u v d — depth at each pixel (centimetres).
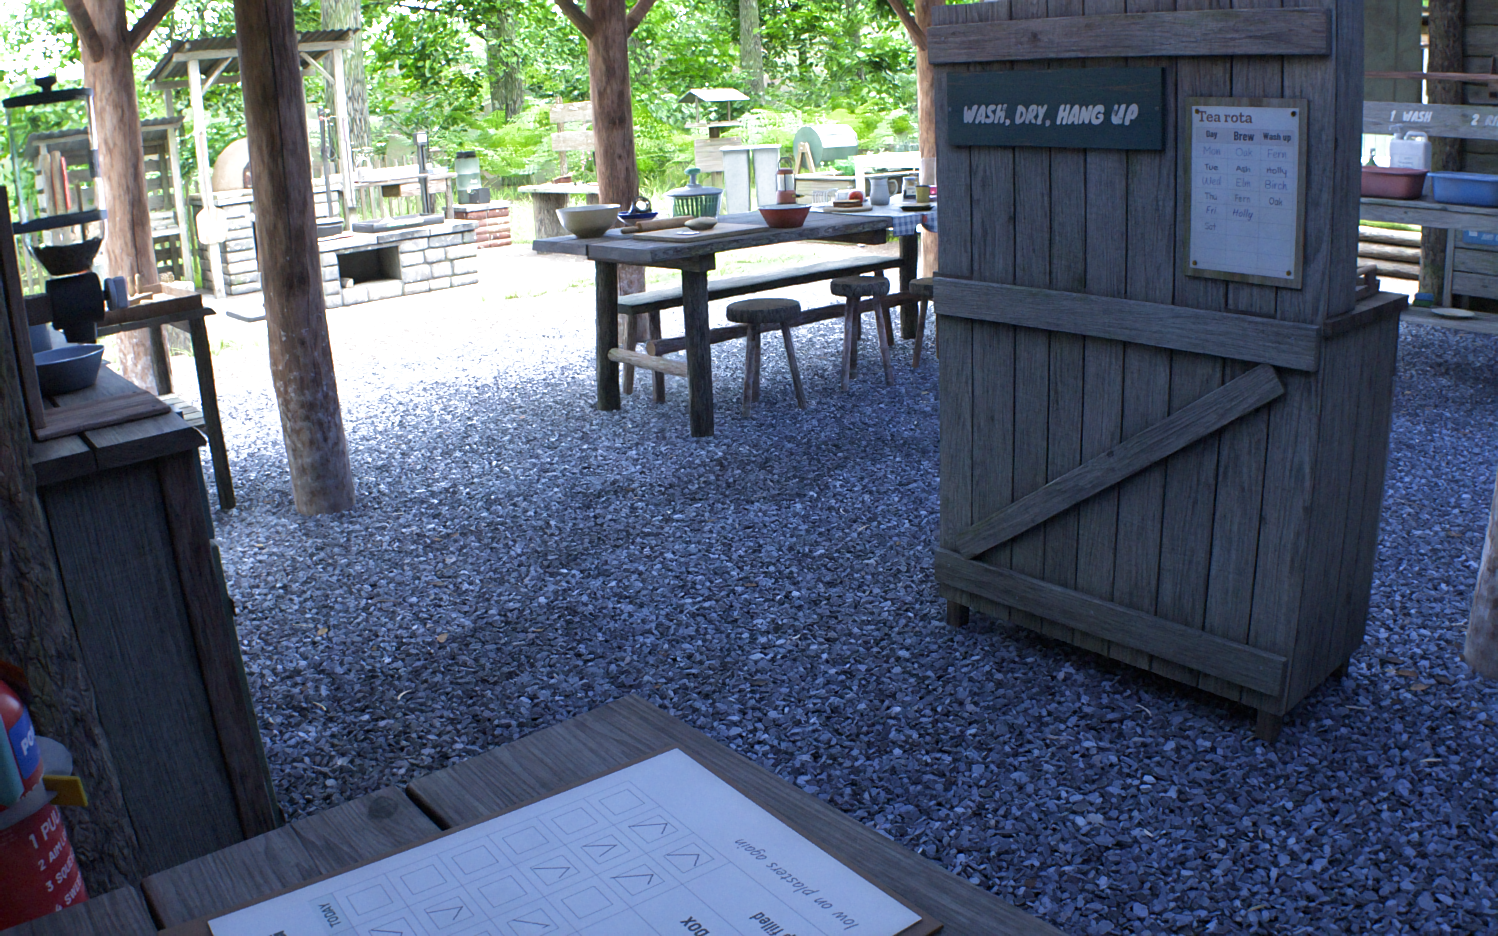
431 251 872.7
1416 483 356.6
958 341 255.3
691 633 281.6
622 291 628.2
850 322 501.8
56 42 3301.1
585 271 934.7
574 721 73.4
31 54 3660.0
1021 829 198.2
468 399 528.9
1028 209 232.4
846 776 217.6
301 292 359.4
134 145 446.5
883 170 1048.9
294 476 378.7
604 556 333.6
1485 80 458.8
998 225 239.1
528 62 1884.3
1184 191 204.3
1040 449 244.8
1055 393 238.3
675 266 438.1
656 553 334.4
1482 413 431.8
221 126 1648.3
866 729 233.8
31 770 70.2
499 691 257.2
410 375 586.8
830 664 263.5
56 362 164.8
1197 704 233.2
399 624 293.1
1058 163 224.0
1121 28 203.1
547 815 62.3
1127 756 218.6
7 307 139.9
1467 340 566.3
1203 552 219.1
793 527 348.9
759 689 252.7
